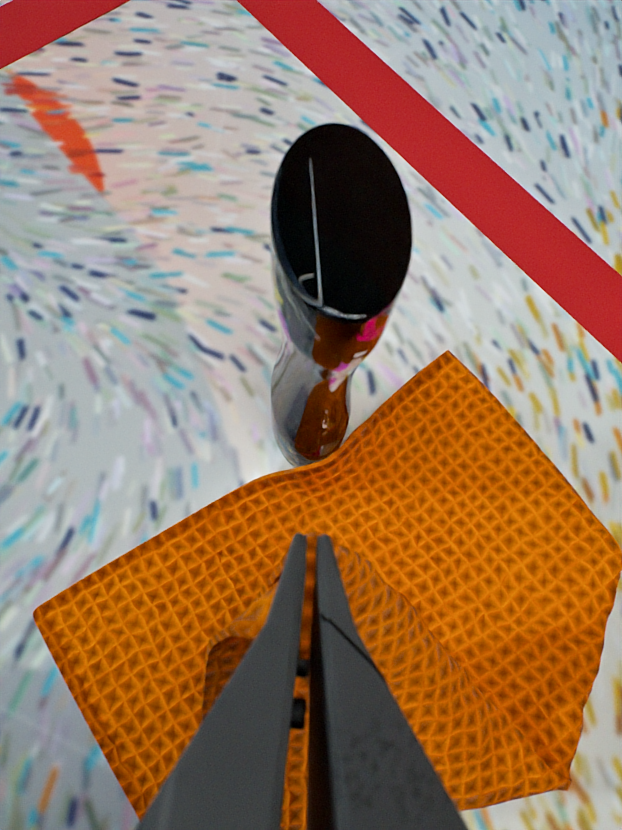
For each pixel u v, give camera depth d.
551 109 0.363
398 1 0.384
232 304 0.309
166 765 0.238
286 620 0.124
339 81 0.360
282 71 0.360
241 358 0.300
